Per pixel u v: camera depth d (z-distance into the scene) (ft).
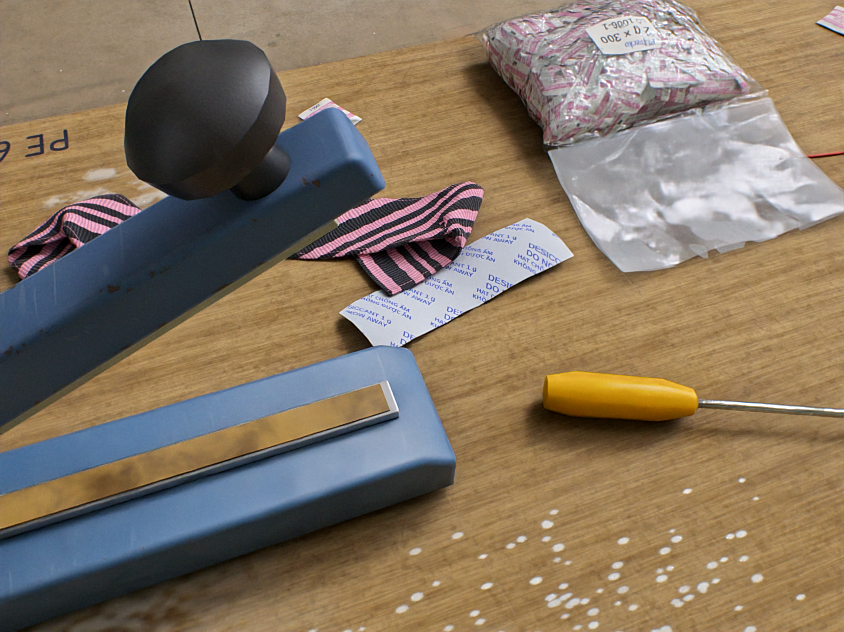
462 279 1.752
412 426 1.331
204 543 1.233
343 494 1.273
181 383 1.584
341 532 1.392
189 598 1.316
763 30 2.420
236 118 0.689
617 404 1.476
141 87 0.737
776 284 1.770
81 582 1.187
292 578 1.340
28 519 1.192
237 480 1.265
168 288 0.854
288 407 1.352
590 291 1.750
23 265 1.723
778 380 1.607
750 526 1.409
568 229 1.871
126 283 0.831
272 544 1.338
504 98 2.189
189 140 0.686
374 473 1.278
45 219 1.870
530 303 1.727
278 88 0.733
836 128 2.124
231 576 1.340
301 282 1.756
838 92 2.226
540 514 1.418
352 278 1.766
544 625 1.296
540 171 1.999
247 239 0.837
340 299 1.727
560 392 1.485
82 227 1.748
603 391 1.479
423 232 1.802
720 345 1.661
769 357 1.643
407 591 1.328
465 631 1.289
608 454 1.496
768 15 2.475
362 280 1.762
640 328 1.687
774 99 2.201
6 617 1.193
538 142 2.071
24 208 1.892
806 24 2.445
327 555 1.366
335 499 1.278
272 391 1.372
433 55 2.314
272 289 1.742
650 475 1.469
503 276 1.742
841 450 1.508
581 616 1.306
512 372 1.611
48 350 0.866
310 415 1.313
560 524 1.407
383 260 1.786
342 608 1.309
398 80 2.235
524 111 2.153
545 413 1.551
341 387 1.379
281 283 1.754
